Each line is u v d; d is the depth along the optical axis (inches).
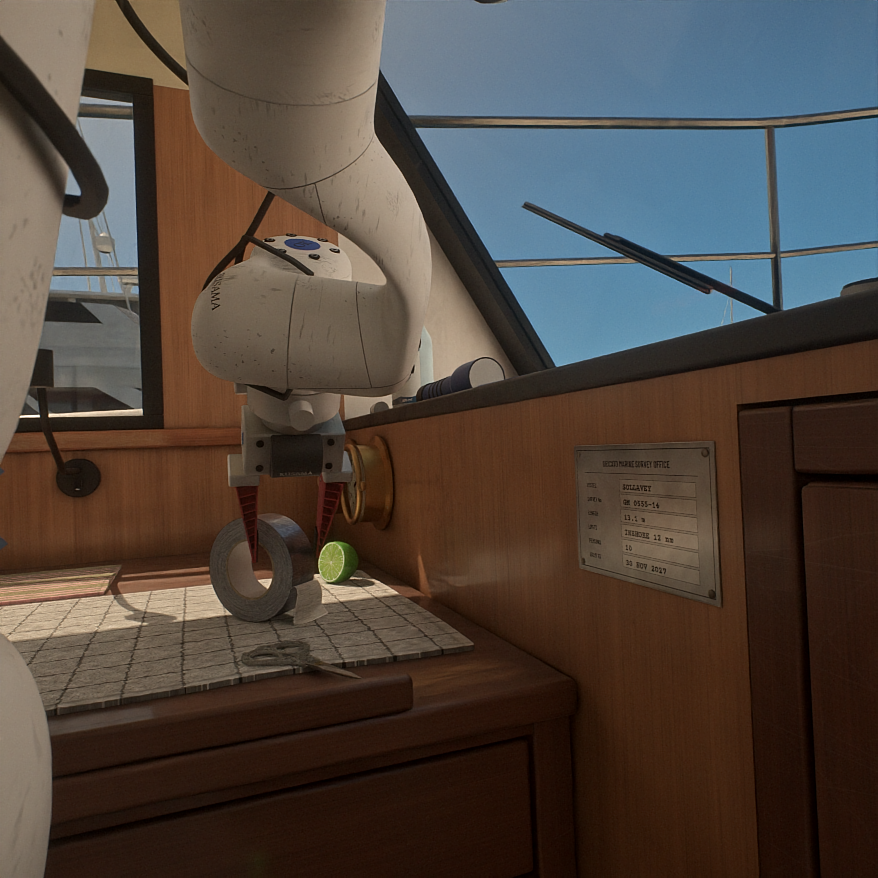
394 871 16.40
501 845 17.47
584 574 17.68
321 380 16.27
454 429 25.95
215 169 46.28
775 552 11.69
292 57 10.03
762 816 12.14
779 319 11.46
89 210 4.60
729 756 13.06
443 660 19.95
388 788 16.41
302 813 15.63
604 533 16.70
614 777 16.69
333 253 18.62
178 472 44.80
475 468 24.17
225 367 15.87
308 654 20.07
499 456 22.28
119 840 14.22
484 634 22.55
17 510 41.34
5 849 4.61
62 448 41.86
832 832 10.79
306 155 11.37
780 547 11.59
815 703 11.01
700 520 13.55
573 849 18.21
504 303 50.66
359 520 35.09
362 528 40.30
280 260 17.76
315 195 11.95
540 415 19.61
